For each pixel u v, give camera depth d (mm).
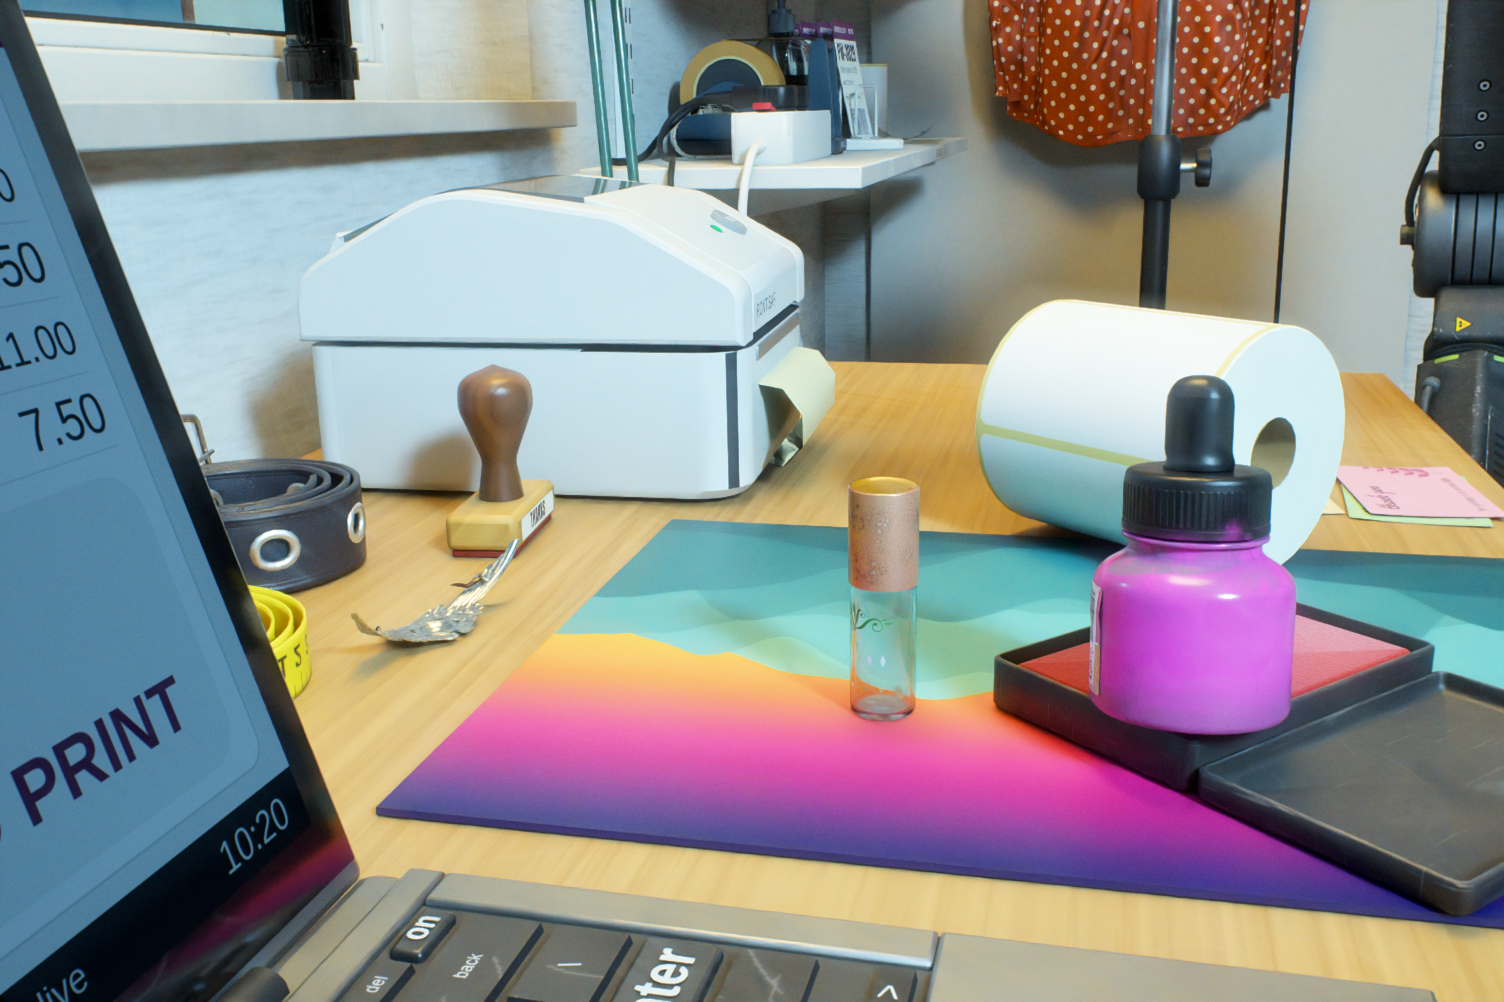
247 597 300
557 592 536
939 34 2283
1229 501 350
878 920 316
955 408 845
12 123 270
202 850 270
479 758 393
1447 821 341
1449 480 657
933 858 336
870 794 368
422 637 483
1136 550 365
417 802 369
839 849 341
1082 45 2130
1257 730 354
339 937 289
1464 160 984
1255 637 349
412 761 398
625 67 925
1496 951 299
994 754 389
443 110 947
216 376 761
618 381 637
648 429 640
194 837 269
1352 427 776
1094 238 2308
